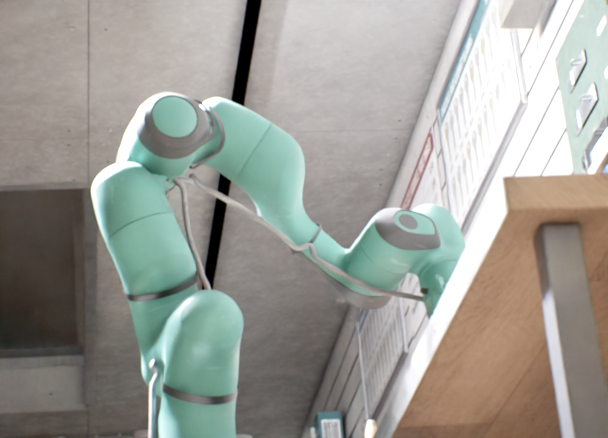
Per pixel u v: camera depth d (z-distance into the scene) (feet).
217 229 18.282
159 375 8.326
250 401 24.020
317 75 15.712
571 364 5.521
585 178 5.692
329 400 22.870
